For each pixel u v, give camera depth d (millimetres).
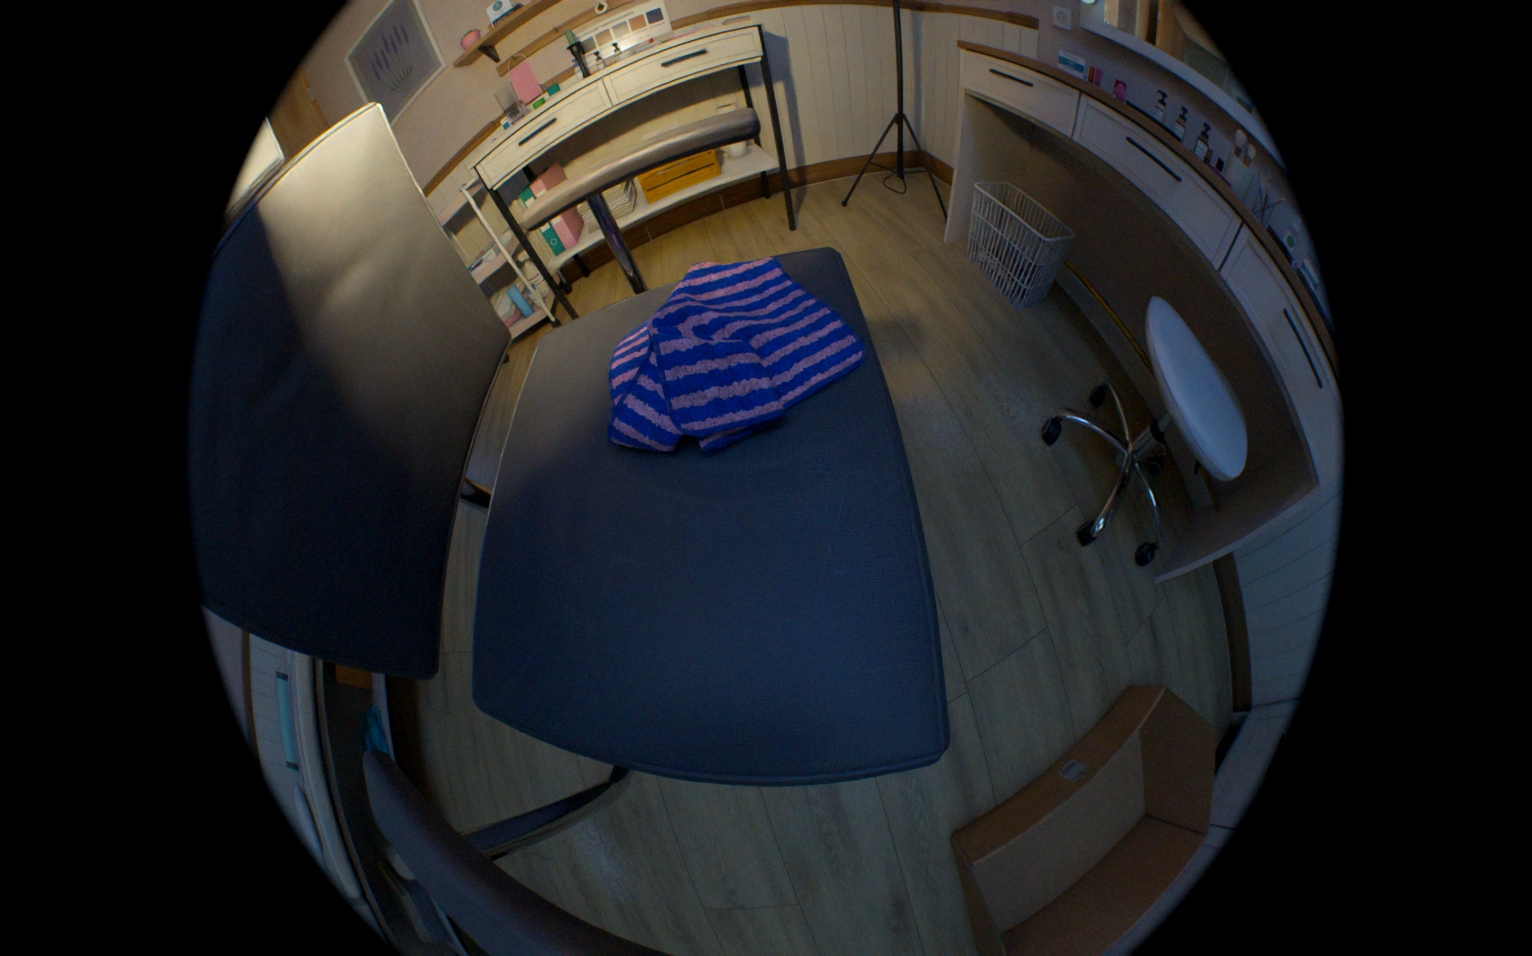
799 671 187
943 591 639
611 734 186
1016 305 920
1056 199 757
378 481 165
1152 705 247
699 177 1081
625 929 311
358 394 141
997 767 428
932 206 1262
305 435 80
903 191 1356
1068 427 711
